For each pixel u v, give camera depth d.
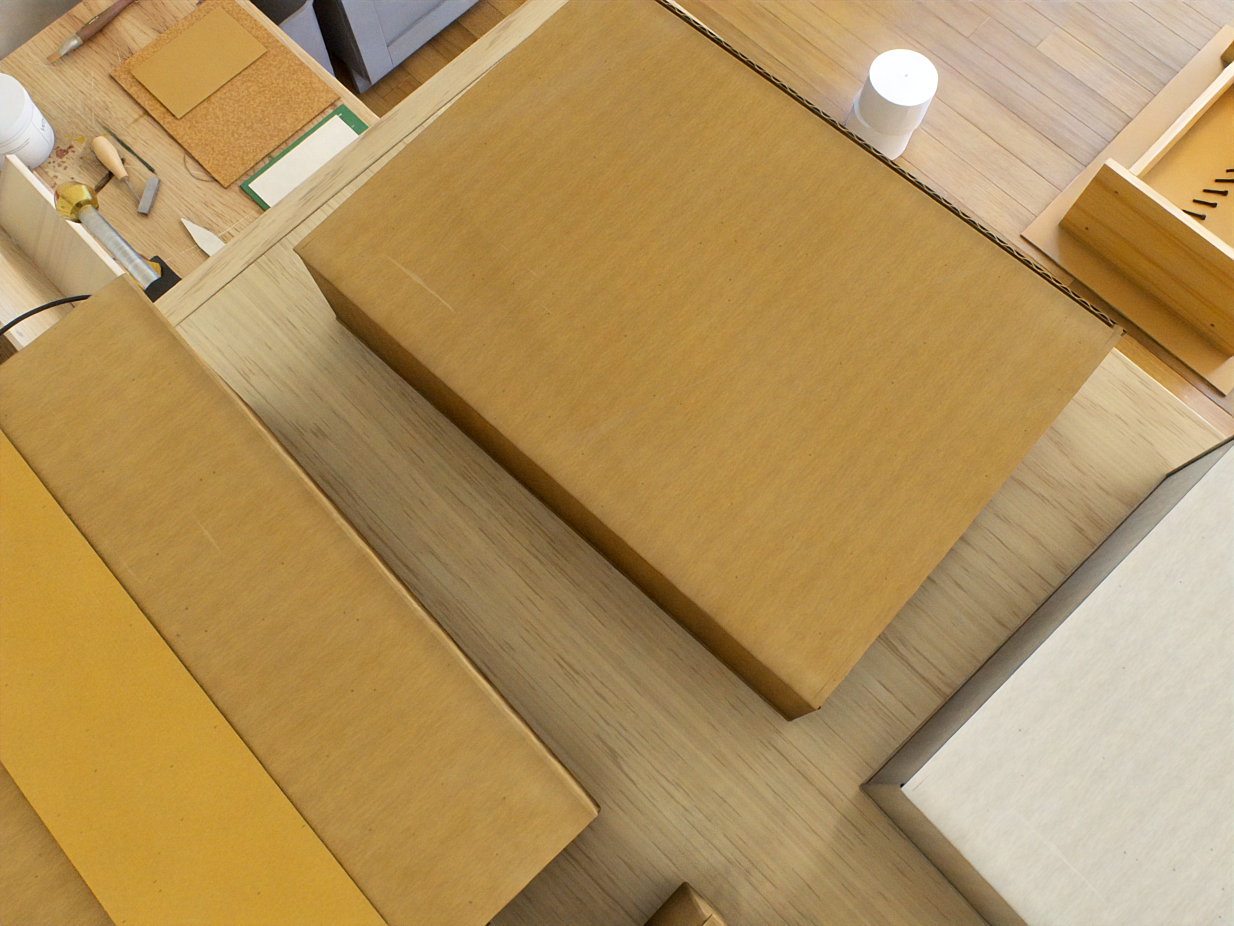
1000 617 0.366
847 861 0.342
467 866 0.245
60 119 1.322
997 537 0.375
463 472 0.387
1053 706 0.301
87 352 0.290
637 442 0.329
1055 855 0.288
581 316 0.343
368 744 0.255
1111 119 2.175
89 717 0.257
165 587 0.268
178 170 1.294
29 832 0.250
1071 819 0.291
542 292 0.346
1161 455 0.383
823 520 0.320
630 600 0.371
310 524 0.273
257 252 0.418
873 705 0.357
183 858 0.246
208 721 0.256
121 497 0.276
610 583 0.373
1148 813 0.291
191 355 0.289
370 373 0.400
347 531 0.273
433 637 0.263
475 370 0.338
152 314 0.293
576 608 0.370
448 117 0.369
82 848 0.247
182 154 1.301
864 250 0.349
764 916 0.337
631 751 0.354
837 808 0.347
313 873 0.245
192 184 1.287
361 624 0.264
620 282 0.346
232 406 0.284
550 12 0.452
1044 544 0.374
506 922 0.338
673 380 0.335
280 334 0.406
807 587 0.314
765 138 0.363
